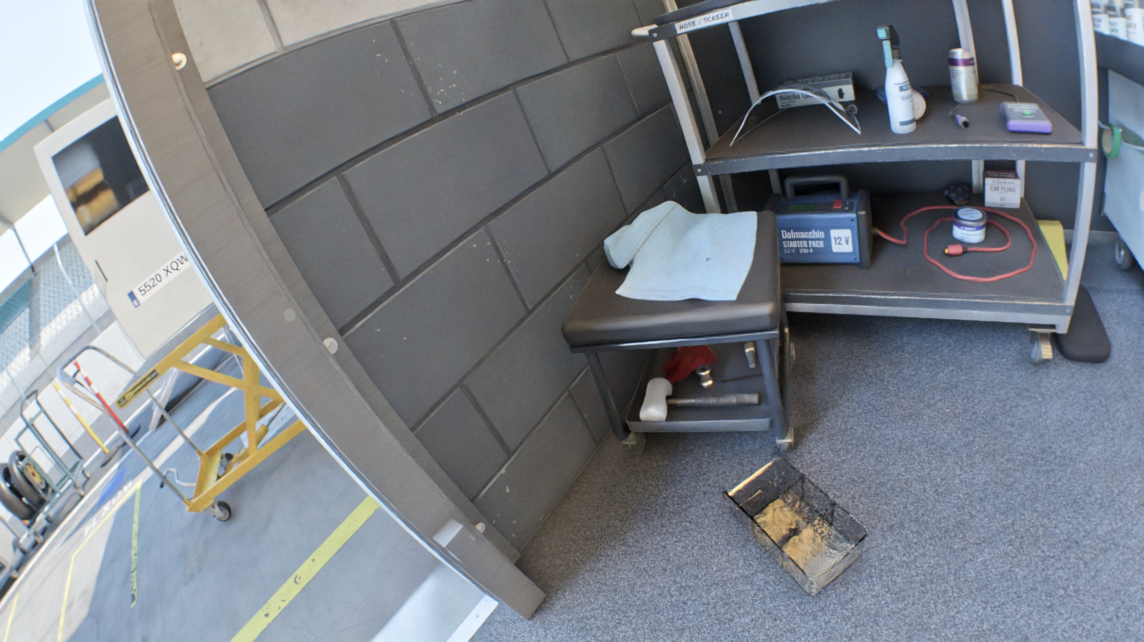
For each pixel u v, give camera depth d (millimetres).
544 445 920
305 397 445
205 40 389
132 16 241
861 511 657
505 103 801
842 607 532
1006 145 510
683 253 826
